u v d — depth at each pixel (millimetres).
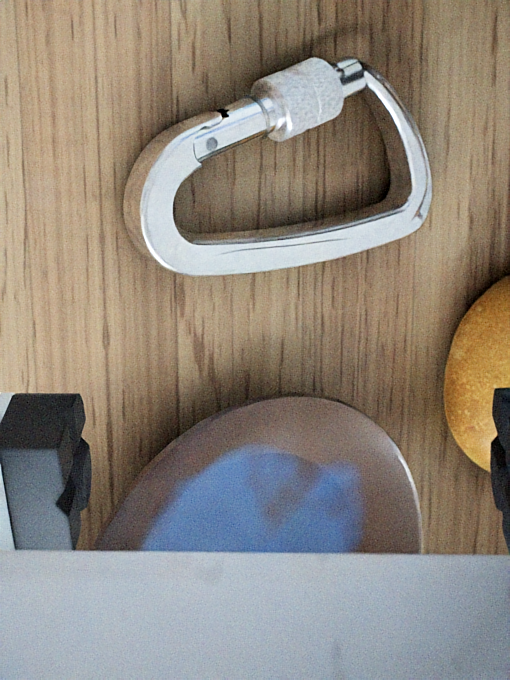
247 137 290
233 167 306
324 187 323
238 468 317
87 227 289
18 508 149
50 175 280
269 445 319
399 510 345
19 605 104
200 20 292
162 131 287
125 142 289
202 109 298
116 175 289
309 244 309
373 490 341
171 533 311
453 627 95
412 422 361
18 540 152
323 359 337
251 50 301
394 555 106
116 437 307
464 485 379
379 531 346
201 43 293
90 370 298
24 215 279
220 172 305
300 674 92
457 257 355
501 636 94
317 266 328
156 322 305
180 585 104
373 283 340
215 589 103
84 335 295
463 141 346
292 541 334
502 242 363
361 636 96
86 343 296
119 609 102
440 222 348
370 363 347
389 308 345
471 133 347
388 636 95
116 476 309
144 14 283
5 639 100
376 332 345
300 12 306
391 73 326
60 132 279
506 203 360
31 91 273
